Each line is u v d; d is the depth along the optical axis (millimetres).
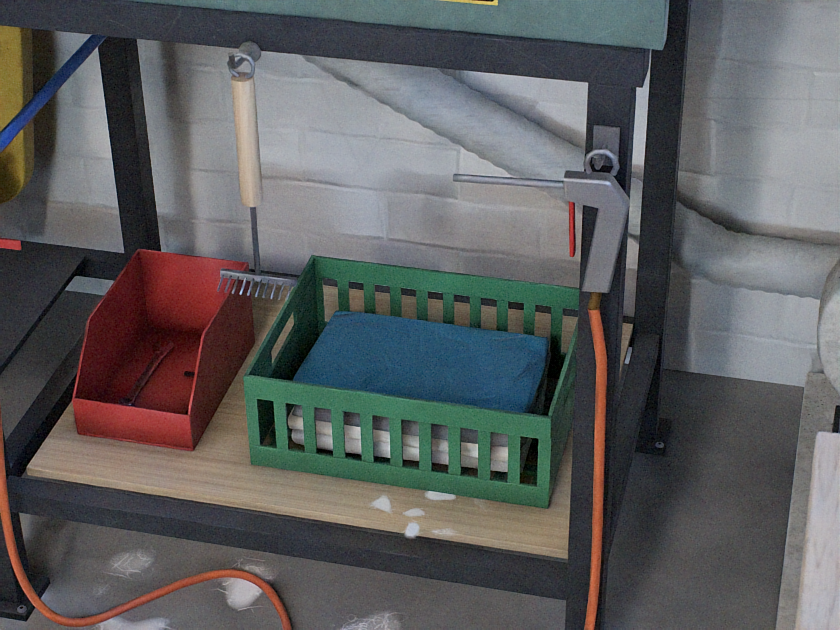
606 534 1888
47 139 2631
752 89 2304
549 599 2185
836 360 2260
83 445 2130
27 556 2267
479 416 1967
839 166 2334
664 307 2298
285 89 2480
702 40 2283
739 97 2315
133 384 2224
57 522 2321
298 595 2198
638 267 2274
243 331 2248
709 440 2441
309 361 2122
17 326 2347
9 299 2402
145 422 2108
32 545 2284
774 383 2548
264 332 2322
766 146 2344
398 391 2065
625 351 2273
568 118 2394
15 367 2613
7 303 2394
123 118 2345
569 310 2374
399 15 1605
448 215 2529
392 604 2182
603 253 1636
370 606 2180
